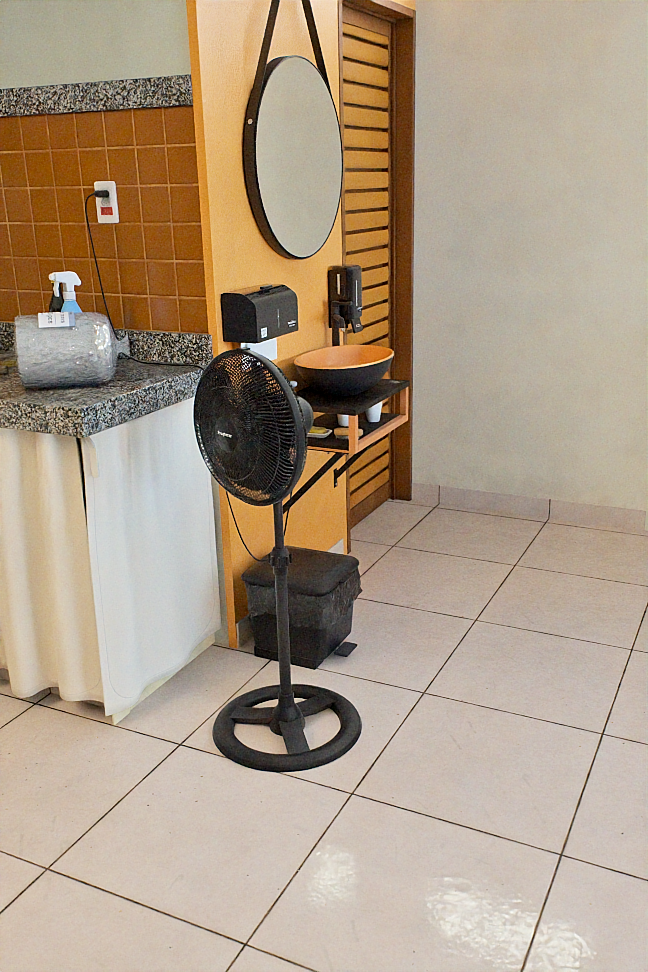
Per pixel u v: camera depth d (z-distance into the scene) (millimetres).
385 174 3884
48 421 2288
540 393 3967
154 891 2003
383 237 3942
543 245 3778
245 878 2032
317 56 2998
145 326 2808
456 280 3982
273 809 2250
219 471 2271
